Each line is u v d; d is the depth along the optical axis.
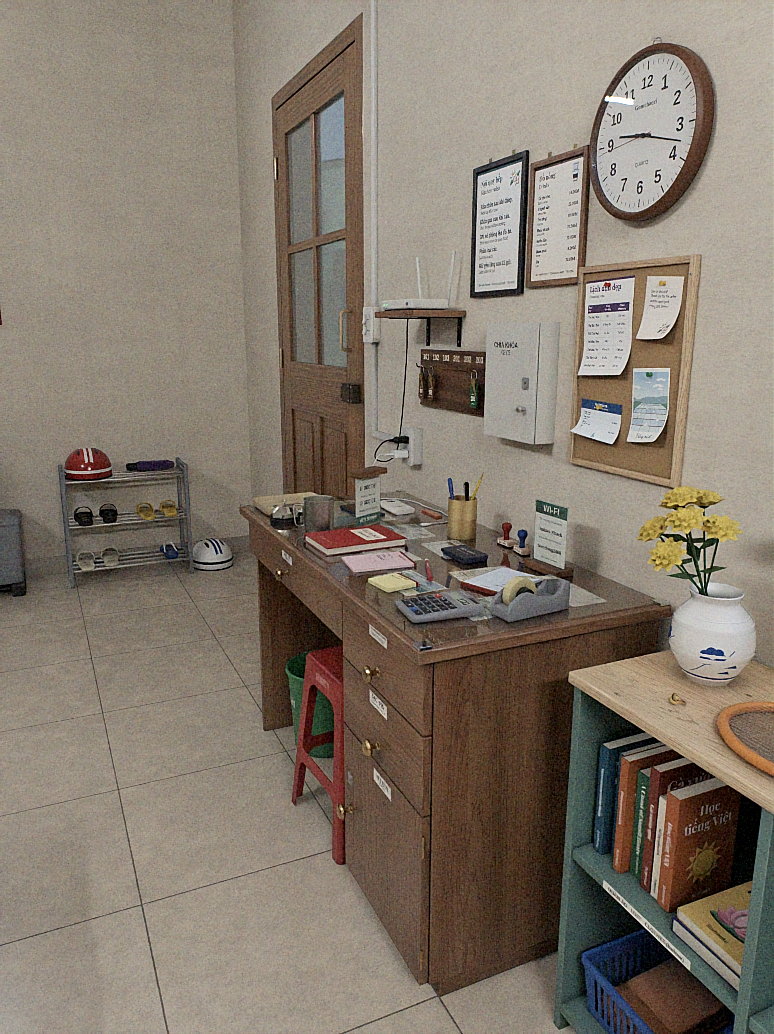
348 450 3.046
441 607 1.435
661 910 1.215
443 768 1.390
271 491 4.122
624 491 1.626
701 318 1.399
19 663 3.042
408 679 1.391
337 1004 1.503
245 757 2.373
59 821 2.063
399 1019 1.471
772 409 1.282
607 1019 1.364
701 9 1.335
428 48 2.190
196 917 1.726
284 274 3.571
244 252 4.162
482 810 1.450
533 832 1.517
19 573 3.825
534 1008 1.495
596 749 1.332
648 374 1.504
